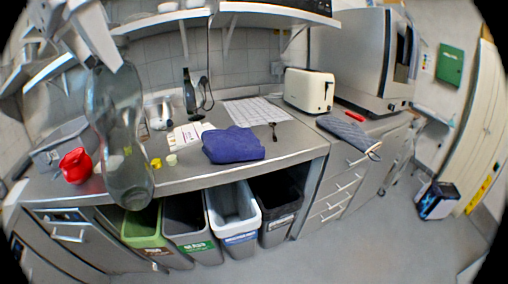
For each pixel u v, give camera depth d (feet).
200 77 2.652
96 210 1.202
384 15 1.154
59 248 0.847
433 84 3.195
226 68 2.808
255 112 2.308
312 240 3.138
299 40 2.928
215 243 2.191
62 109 1.707
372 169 2.482
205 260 2.392
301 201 2.112
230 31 2.008
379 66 1.595
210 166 1.284
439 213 2.081
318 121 1.845
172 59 2.377
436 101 3.252
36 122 1.309
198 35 2.317
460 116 2.167
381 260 2.157
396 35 1.226
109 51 0.333
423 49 3.079
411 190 3.675
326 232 3.261
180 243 1.779
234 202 3.786
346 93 2.383
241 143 1.353
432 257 1.389
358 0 2.625
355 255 2.524
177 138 1.632
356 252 2.583
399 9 2.119
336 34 2.129
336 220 3.513
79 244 1.082
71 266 0.897
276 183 3.041
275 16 1.715
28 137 1.193
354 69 2.059
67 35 0.227
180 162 1.335
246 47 2.711
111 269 1.676
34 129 1.309
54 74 1.145
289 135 1.690
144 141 1.700
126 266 1.703
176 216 2.391
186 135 1.681
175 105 2.778
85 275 1.108
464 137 1.717
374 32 1.437
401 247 2.195
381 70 1.602
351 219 3.436
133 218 1.913
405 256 1.925
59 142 1.000
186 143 1.545
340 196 2.492
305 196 2.332
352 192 2.684
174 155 1.330
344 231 3.173
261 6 1.305
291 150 1.443
